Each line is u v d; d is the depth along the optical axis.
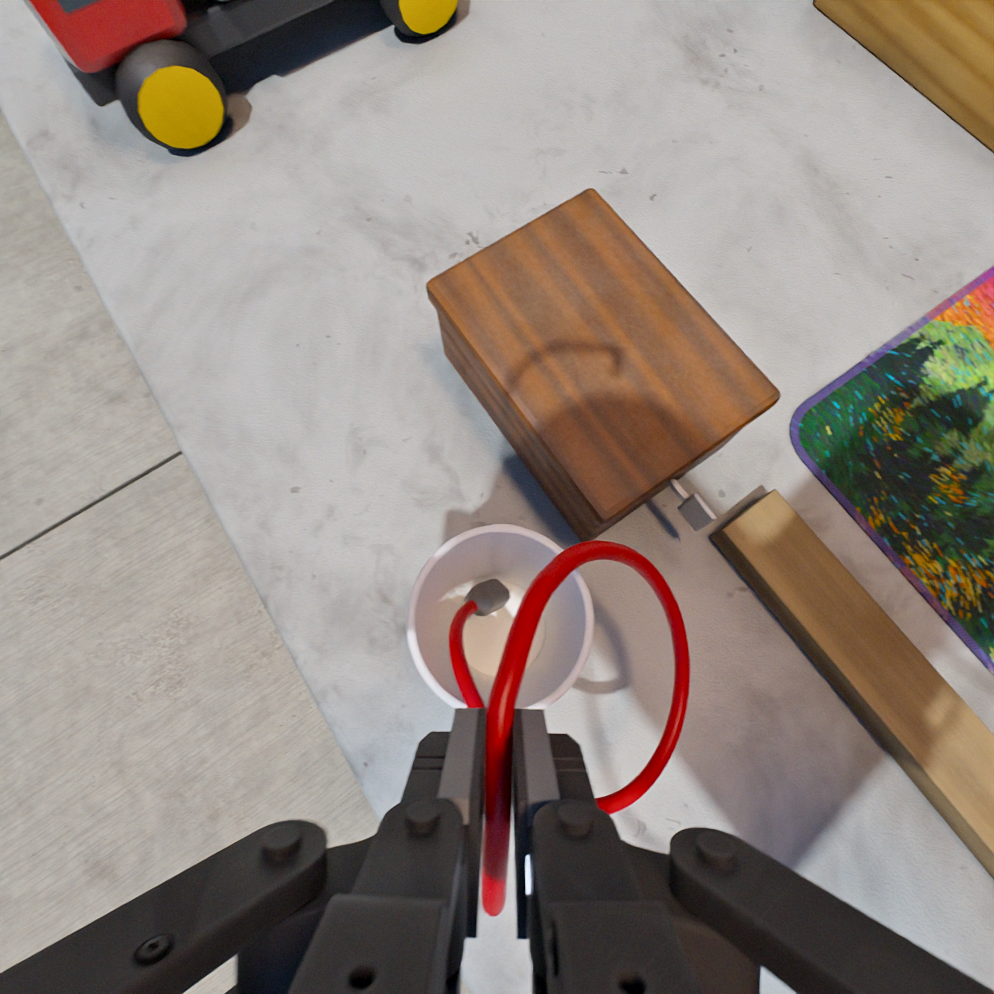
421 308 0.346
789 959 0.059
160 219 0.368
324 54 0.413
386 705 0.277
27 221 1.285
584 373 0.248
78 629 1.007
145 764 0.940
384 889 0.066
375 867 0.070
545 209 0.368
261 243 0.362
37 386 1.156
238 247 0.361
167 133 0.360
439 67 0.408
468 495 0.309
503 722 0.114
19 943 0.865
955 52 0.367
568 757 0.108
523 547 0.228
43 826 0.913
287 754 0.943
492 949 0.246
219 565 1.041
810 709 0.275
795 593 0.273
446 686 0.203
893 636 0.267
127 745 0.949
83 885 0.887
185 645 0.998
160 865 0.895
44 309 1.213
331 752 0.943
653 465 0.235
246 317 0.345
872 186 0.372
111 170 0.381
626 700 0.277
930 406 0.322
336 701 0.277
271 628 1.006
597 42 0.415
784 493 0.308
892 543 0.298
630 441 0.238
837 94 0.397
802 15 0.422
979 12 0.347
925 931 0.247
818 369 0.331
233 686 0.976
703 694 0.277
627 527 0.303
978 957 0.244
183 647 0.997
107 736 0.953
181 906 0.063
